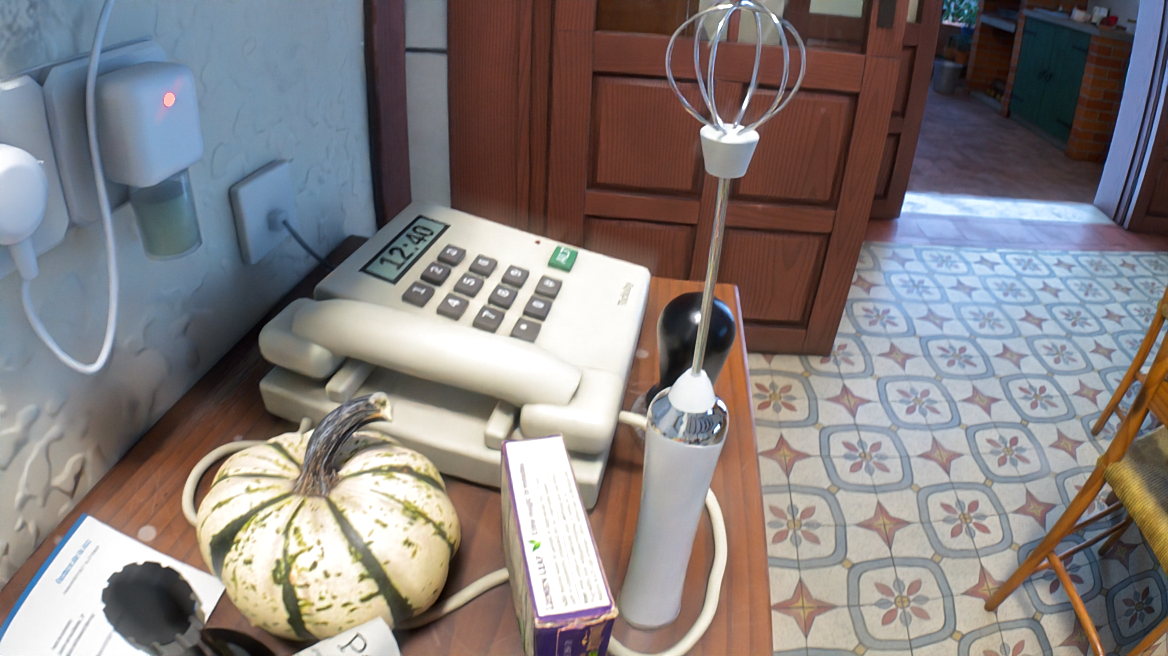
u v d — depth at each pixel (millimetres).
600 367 333
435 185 1995
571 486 203
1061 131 3317
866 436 1218
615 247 1496
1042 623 616
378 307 301
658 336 299
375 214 591
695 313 287
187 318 322
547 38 1416
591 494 258
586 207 1471
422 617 196
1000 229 2253
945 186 2734
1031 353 1440
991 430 1174
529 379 268
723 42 1309
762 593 215
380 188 578
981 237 2188
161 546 203
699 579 225
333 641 146
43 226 206
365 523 182
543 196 1539
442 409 295
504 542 229
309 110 457
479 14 1427
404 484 203
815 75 1300
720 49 1314
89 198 235
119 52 251
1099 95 3005
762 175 1389
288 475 198
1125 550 687
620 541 248
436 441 273
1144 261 1877
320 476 194
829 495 1060
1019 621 646
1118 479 539
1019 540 840
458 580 222
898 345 1549
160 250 254
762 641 190
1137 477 516
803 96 1325
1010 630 635
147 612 113
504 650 189
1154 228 2093
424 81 1891
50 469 199
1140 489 492
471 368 273
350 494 194
